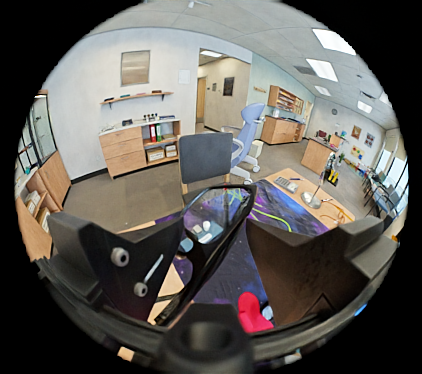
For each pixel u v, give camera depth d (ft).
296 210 1.808
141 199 5.092
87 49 1.858
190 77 6.134
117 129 4.733
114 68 3.615
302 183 2.472
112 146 5.002
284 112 12.543
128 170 6.154
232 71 8.964
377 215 4.314
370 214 4.723
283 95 10.250
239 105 10.023
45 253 1.491
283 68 8.379
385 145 6.124
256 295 0.884
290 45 3.823
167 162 7.530
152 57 4.304
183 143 2.608
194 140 2.694
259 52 6.312
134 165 6.221
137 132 5.403
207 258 0.226
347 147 13.075
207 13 2.296
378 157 8.093
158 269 0.183
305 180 2.591
